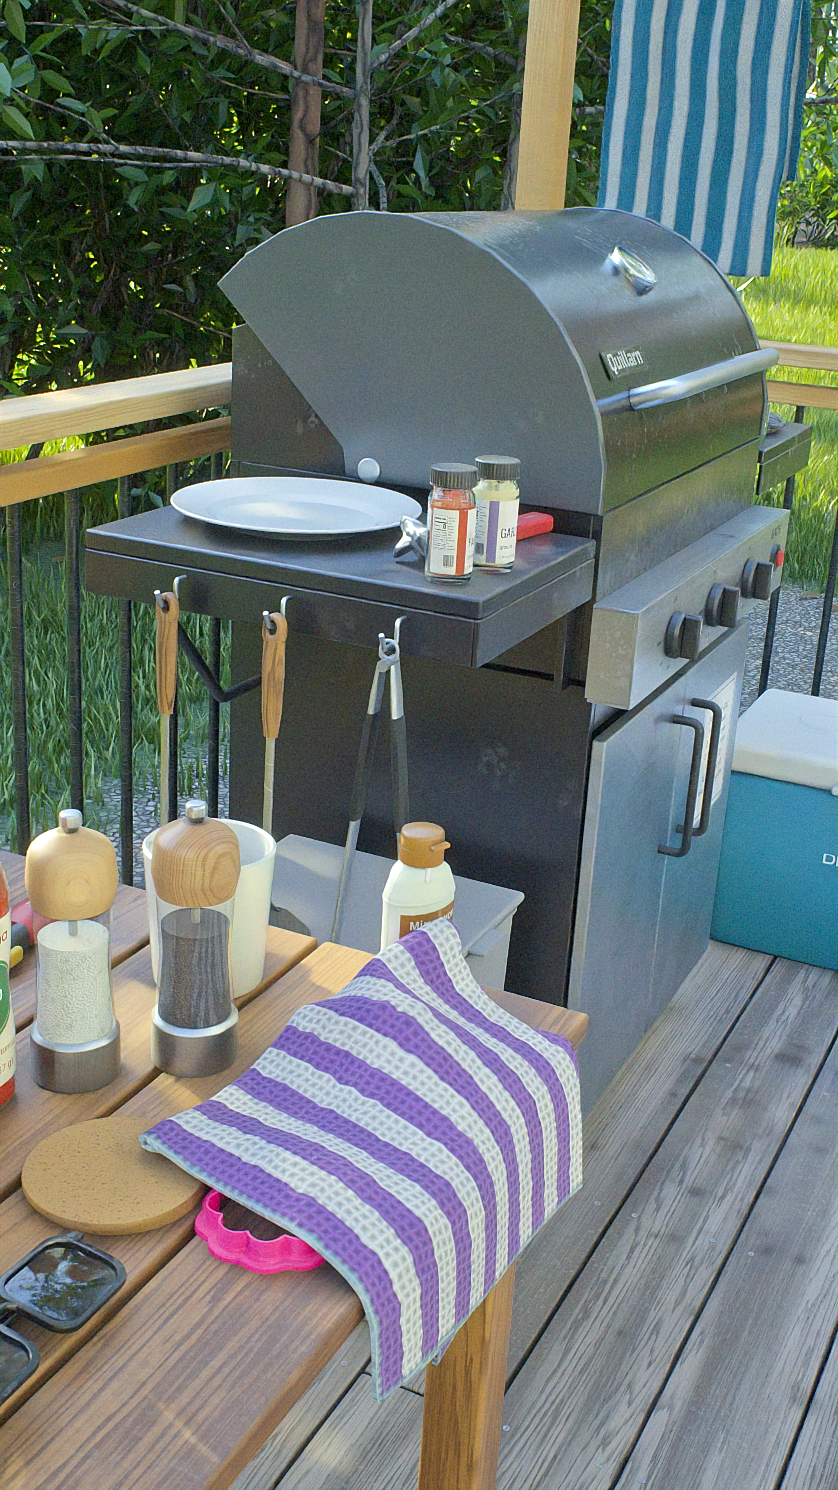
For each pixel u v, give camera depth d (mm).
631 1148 2175
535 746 1849
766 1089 2333
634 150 2795
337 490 1781
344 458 1818
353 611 1512
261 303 1806
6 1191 850
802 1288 1922
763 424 2266
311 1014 943
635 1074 2352
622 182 2823
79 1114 916
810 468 7300
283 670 1529
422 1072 906
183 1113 885
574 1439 1676
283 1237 801
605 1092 2302
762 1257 1973
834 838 2609
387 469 1798
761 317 16596
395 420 1776
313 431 1843
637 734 1919
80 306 5298
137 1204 826
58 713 3750
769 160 2706
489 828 1907
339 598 1515
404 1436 1667
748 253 2758
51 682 3743
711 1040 2455
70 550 1908
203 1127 871
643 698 1802
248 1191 826
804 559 5619
